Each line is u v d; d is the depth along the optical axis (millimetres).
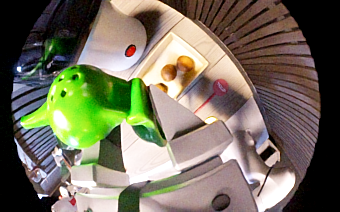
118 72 260
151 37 216
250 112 358
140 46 189
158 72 239
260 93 773
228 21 441
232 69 205
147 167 363
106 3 61
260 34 284
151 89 72
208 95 238
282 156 562
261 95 770
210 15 535
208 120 252
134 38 163
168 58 225
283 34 123
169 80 213
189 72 227
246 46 503
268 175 133
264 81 588
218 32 679
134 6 187
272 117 728
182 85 239
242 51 602
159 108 57
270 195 76
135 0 178
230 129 401
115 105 57
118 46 137
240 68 855
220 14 437
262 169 171
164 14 189
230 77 213
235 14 326
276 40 197
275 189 75
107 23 82
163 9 183
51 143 385
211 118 249
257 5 136
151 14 193
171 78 209
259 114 349
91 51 88
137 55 201
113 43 121
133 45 166
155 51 188
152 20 199
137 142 325
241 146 322
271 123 814
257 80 693
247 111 360
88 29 59
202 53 209
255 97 904
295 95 236
